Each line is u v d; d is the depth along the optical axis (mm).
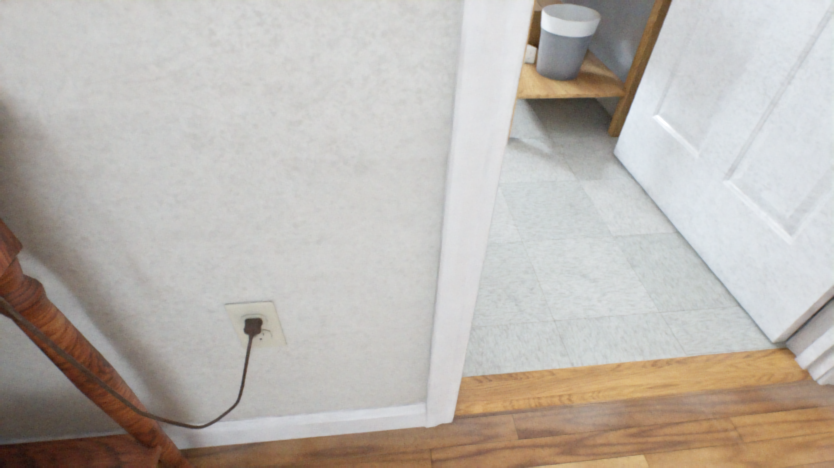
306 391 826
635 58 1678
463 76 415
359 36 395
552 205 1531
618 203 1549
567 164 1719
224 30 379
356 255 589
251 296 623
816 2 950
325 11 378
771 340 1129
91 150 442
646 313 1201
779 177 1073
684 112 1366
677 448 939
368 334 719
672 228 1460
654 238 1422
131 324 637
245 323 641
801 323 1073
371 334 720
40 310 481
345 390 839
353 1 375
